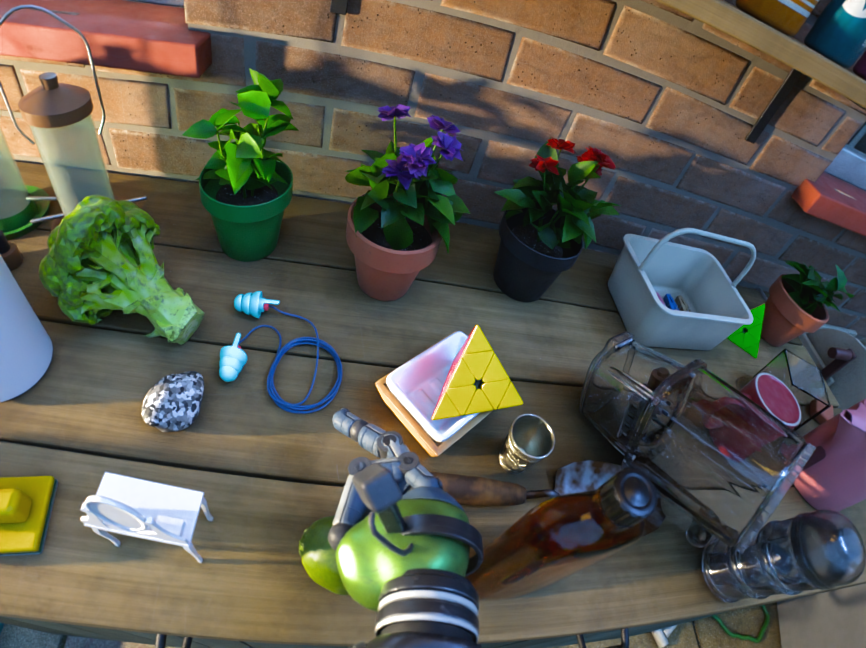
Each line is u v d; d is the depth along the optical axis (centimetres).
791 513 53.1
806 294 70.7
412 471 30.6
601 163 52.2
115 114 55.0
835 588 47.4
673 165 66.6
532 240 61.7
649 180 69.0
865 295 92.2
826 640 112.5
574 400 56.3
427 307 59.8
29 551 29.9
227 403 44.3
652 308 60.5
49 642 85.3
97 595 30.5
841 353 81.6
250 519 38.0
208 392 44.5
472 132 62.5
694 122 60.9
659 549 45.8
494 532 43.2
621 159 65.8
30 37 42.5
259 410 44.9
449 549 25.4
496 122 61.3
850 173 77.0
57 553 31.3
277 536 37.8
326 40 51.4
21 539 30.0
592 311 68.0
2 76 48.9
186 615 31.7
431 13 49.9
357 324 55.2
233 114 46.9
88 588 30.6
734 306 66.9
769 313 74.5
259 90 46.9
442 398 43.7
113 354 43.8
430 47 53.0
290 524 38.8
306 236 62.5
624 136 62.9
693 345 67.2
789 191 70.2
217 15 47.5
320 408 46.6
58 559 31.1
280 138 61.0
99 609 29.9
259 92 44.4
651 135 63.0
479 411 45.1
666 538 46.8
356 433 35.7
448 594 22.8
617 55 53.8
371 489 22.1
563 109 59.9
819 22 41.9
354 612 35.5
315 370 48.6
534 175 67.9
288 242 60.9
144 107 54.9
